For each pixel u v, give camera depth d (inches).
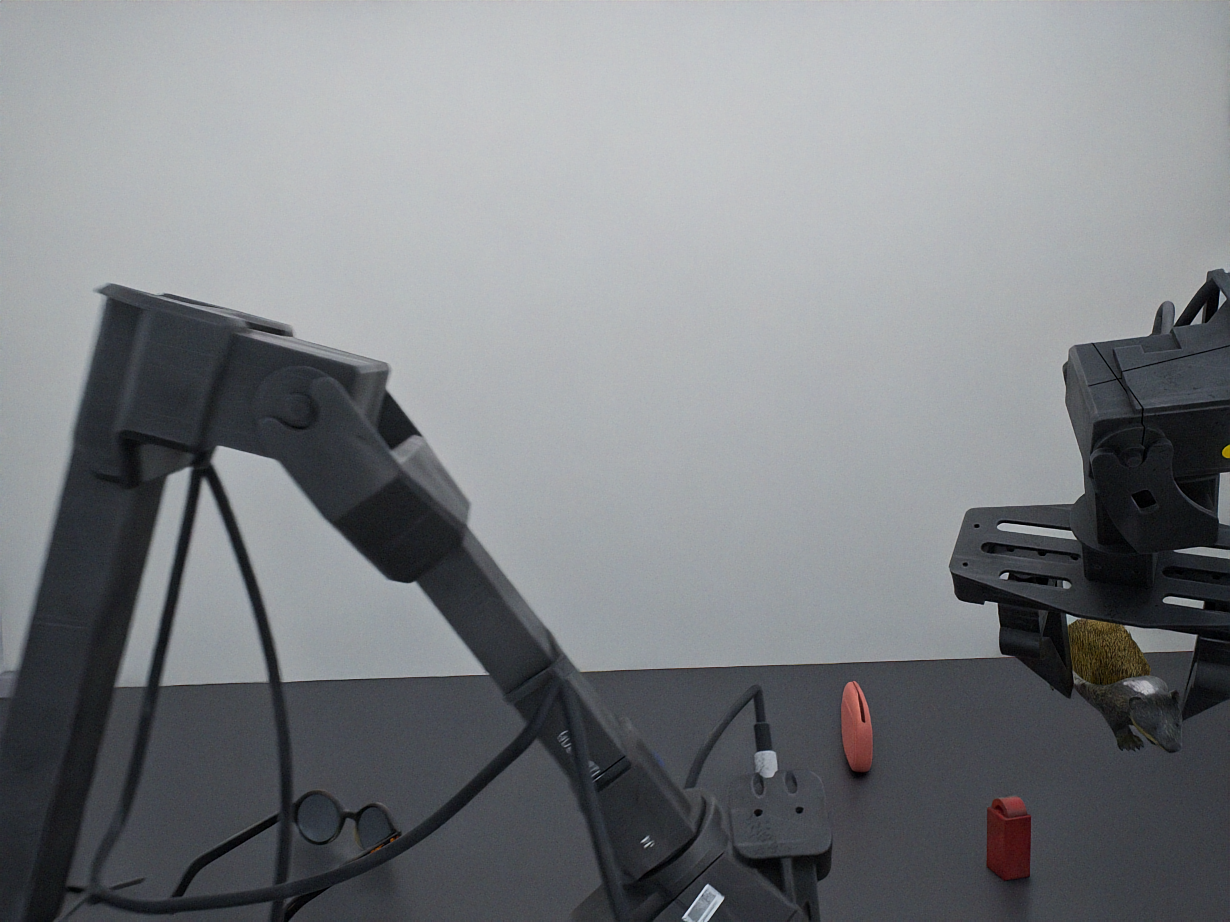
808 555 53.14
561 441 52.03
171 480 51.37
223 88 49.72
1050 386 52.86
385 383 15.37
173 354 11.84
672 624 53.17
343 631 52.45
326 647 52.49
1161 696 20.17
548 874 32.60
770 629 53.42
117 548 13.18
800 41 50.69
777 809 19.84
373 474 12.13
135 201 50.04
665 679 51.66
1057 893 30.85
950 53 51.06
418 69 50.03
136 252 50.26
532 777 40.07
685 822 14.10
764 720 21.03
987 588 20.15
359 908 30.82
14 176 49.68
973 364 52.57
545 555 52.54
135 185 49.97
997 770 39.82
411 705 48.60
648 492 52.47
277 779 40.38
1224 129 52.01
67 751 13.35
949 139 51.46
